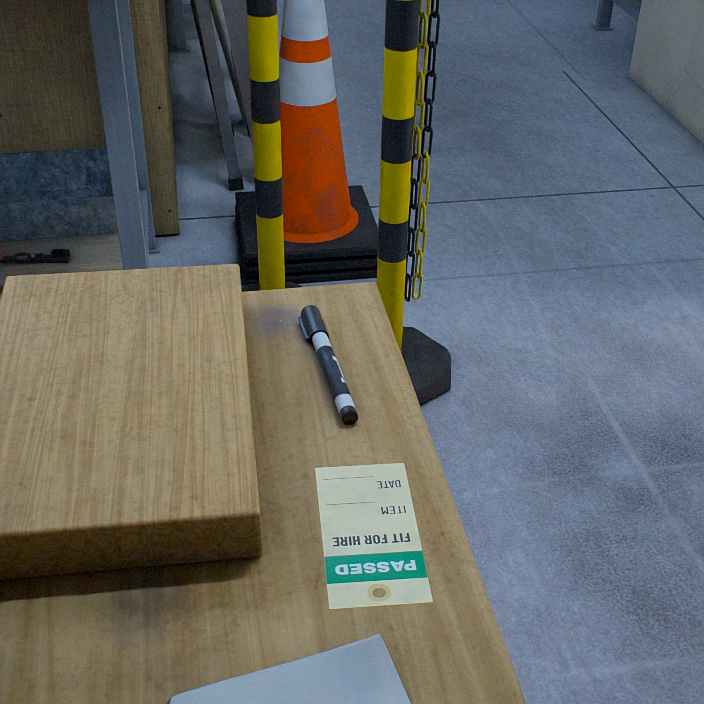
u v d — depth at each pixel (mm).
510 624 1709
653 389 2248
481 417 2158
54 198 2510
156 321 754
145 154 2561
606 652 1665
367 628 573
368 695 530
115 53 1872
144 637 565
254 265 2545
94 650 557
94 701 531
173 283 798
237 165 2967
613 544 1863
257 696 524
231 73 3308
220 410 669
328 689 531
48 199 2505
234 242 2755
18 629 568
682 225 2877
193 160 3173
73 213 2319
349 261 2577
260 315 831
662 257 2727
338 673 538
